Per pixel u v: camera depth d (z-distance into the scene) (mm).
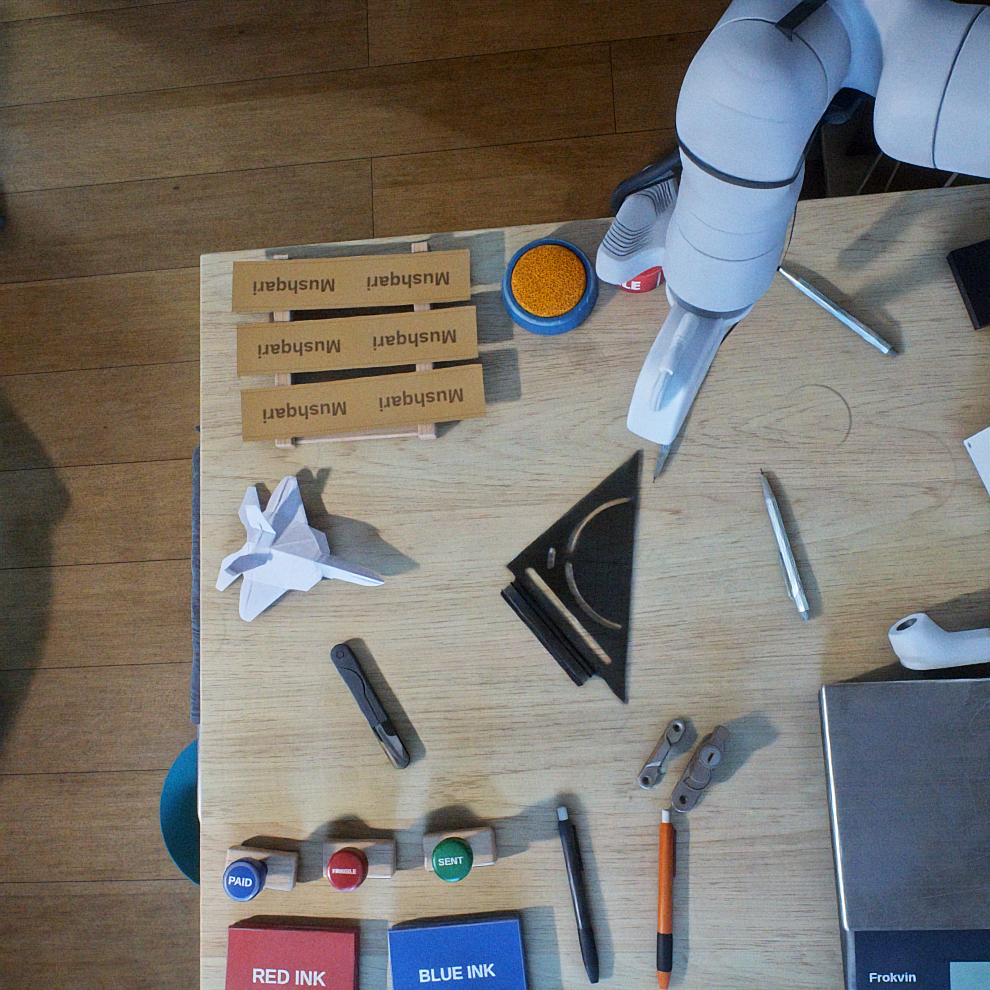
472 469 867
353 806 836
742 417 846
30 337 1926
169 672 1797
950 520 815
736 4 482
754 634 819
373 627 856
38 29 2026
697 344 650
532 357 875
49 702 1814
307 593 867
